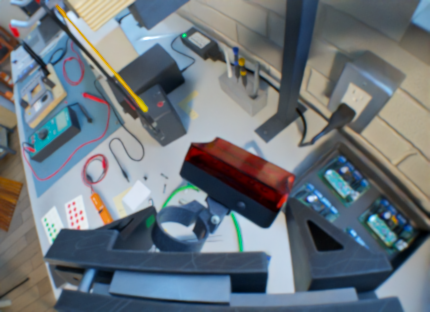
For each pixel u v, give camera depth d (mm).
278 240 363
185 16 723
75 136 656
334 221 334
